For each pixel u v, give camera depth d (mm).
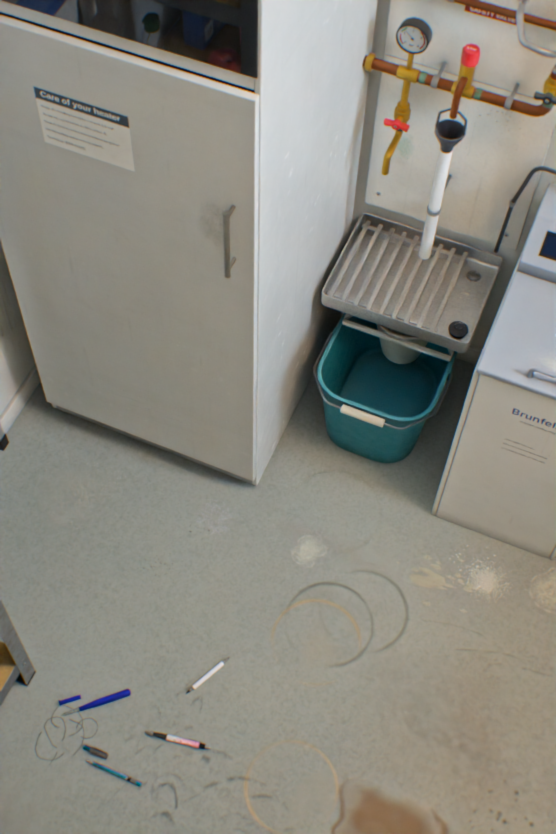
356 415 2450
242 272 1927
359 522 2585
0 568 2504
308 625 2444
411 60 2070
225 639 2423
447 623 2453
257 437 2412
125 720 2322
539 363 2088
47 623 2435
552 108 2103
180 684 2366
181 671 2382
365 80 2188
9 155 1931
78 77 1700
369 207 2549
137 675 2375
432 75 2086
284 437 2708
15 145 1901
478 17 2010
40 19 1657
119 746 2292
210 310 2061
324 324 2689
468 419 2227
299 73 1740
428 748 2302
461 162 2303
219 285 1986
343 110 2102
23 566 2508
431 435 2719
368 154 2417
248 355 2131
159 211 1885
